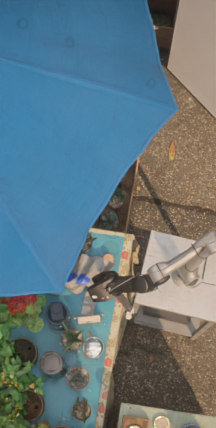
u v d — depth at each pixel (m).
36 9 1.802
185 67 3.666
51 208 1.960
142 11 2.025
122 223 3.433
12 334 2.764
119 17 1.966
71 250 2.032
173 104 2.064
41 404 2.589
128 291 2.487
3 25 1.748
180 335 3.504
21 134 1.851
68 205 1.999
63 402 2.688
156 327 3.381
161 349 3.483
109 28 1.946
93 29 1.914
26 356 2.636
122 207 3.457
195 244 2.373
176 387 3.429
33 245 1.935
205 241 2.376
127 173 3.509
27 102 1.830
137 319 3.374
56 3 1.841
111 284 2.513
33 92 1.825
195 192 3.723
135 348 3.484
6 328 2.439
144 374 3.447
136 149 2.060
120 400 3.410
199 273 2.845
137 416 2.571
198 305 2.807
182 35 3.442
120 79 1.957
